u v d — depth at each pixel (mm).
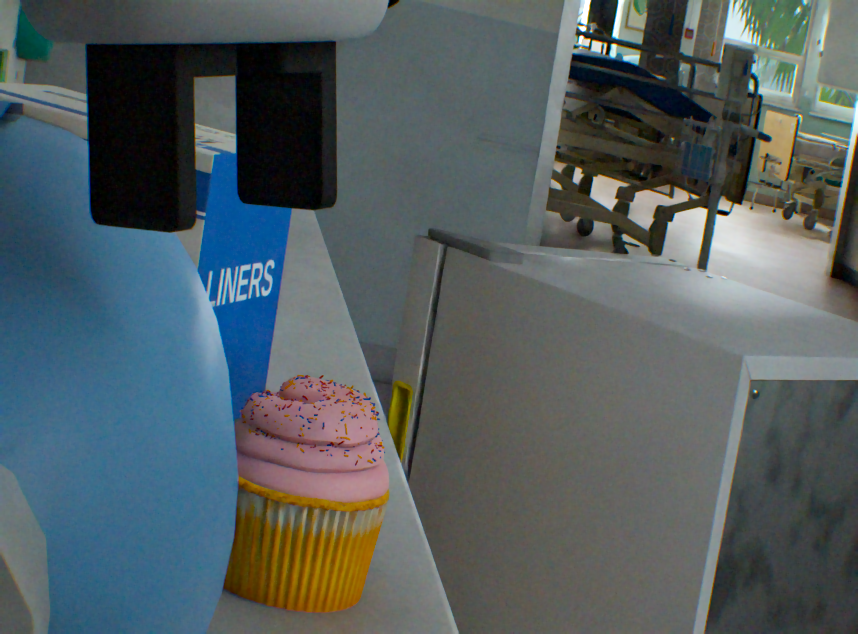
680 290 1927
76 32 249
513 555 1761
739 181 9446
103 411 296
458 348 1822
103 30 248
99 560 292
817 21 18707
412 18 5575
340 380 858
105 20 247
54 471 286
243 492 526
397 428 1895
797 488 1690
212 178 665
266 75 293
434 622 549
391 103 5605
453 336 1828
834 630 1807
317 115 287
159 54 259
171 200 260
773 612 1705
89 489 291
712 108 9988
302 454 525
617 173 18433
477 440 1800
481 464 1795
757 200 18903
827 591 1778
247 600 530
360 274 5673
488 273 1794
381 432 774
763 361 1597
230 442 346
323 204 289
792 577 1719
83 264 314
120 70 264
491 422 1787
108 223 269
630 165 11441
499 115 5658
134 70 262
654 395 1640
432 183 5661
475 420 1803
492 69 5633
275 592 528
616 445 1671
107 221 269
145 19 247
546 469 1733
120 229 334
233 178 684
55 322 295
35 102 694
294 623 520
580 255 2033
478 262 1805
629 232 9429
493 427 1784
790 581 1717
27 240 309
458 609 1813
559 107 5679
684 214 15215
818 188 16777
